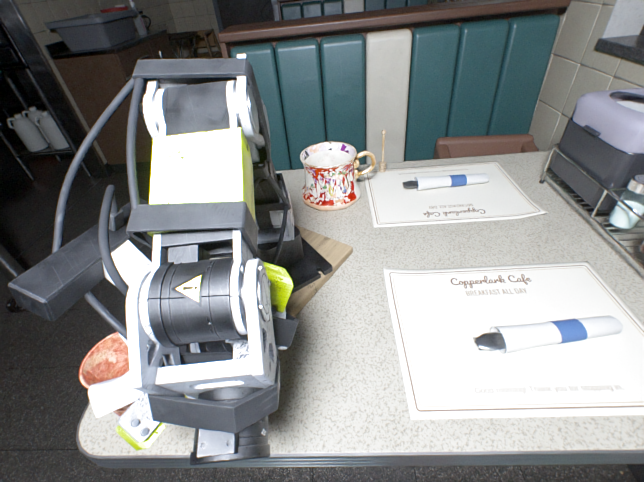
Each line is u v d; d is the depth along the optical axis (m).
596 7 0.958
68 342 1.462
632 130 0.522
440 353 0.460
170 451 0.395
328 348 0.483
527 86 1.161
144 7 3.430
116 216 0.270
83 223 2.219
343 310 0.533
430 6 1.110
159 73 0.250
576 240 0.608
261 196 0.440
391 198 0.771
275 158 1.341
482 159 0.875
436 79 1.155
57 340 1.476
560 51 1.119
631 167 0.544
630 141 0.528
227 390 0.240
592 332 0.443
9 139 3.743
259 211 0.472
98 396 0.360
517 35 1.073
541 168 0.813
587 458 0.363
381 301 0.540
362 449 0.378
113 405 0.362
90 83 2.317
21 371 1.369
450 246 0.627
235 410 0.209
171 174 0.232
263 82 1.175
